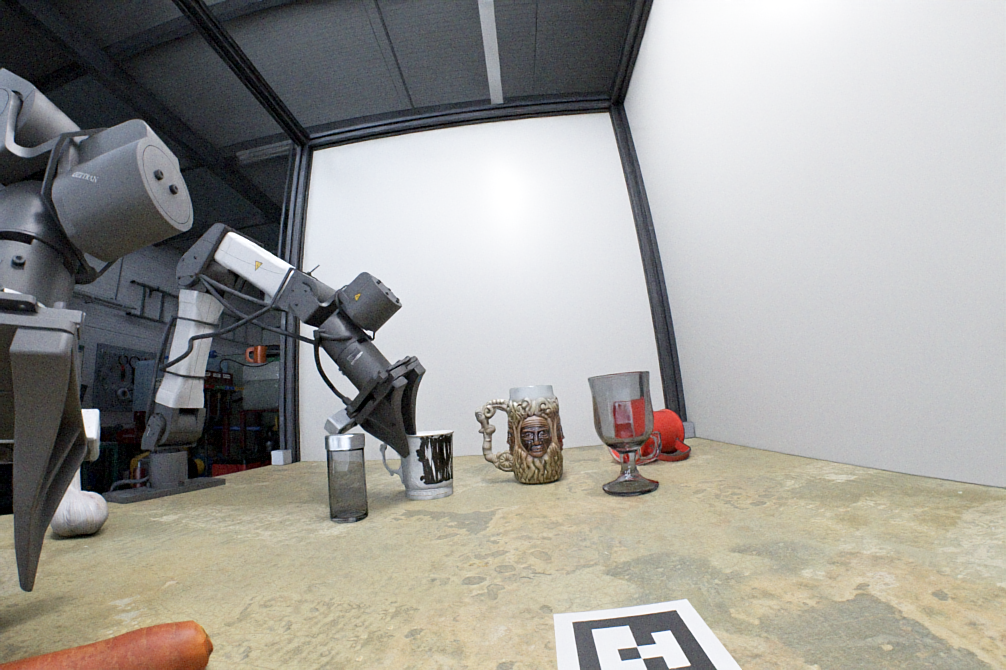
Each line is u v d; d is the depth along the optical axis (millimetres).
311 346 1028
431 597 220
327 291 523
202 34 682
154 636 118
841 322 387
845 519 239
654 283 956
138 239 172
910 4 224
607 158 1085
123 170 152
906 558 163
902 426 304
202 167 3028
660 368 942
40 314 115
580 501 428
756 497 339
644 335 971
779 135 448
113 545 273
